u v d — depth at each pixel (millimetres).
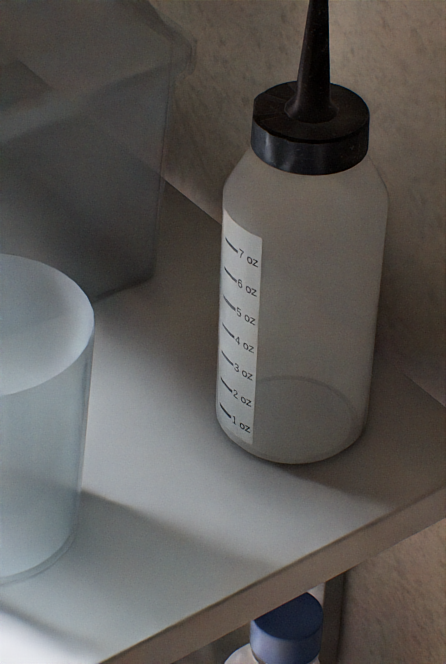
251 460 665
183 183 822
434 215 678
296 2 702
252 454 667
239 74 753
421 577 773
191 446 670
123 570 620
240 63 749
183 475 658
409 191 685
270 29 723
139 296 740
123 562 623
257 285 617
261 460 665
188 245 768
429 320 704
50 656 589
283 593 630
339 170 596
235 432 663
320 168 593
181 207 790
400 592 792
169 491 651
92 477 655
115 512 642
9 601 607
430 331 706
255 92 748
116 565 622
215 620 613
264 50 732
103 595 611
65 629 598
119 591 612
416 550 769
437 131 659
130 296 739
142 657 599
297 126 594
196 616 606
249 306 624
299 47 711
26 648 592
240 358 641
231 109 767
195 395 692
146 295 740
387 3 657
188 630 607
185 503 646
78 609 605
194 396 692
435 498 658
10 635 596
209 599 611
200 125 792
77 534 633
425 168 672
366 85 684
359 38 677
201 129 793
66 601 608
